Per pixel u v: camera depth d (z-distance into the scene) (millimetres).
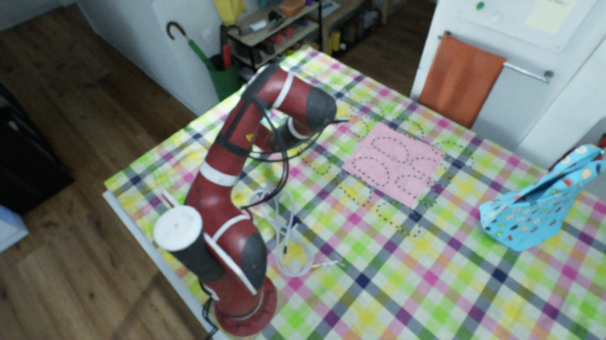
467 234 1157
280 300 1047
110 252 1987
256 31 2229
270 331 1006
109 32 3069
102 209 2171
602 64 1016
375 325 1001
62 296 1845
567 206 1102
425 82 1511
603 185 1552
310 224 1212
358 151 1401
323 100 804
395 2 3354
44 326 1756
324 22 2561
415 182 1294
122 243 2018
